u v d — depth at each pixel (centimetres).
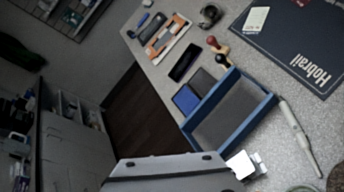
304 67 53.3
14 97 229.4
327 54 50.5
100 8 224.7
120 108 271.8
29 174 144.9
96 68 260.0
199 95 71.6
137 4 240.0
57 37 223.5
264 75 60.3
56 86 250.6
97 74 264.5
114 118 271.4
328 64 49.5
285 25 61.7
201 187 10.2
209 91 70.0
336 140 42.5
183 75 80.3
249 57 65.9
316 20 55.8
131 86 276.1
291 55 56.9
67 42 230.6
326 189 38.9
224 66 68.4
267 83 58.7
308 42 55.1
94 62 255.1
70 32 224.8
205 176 11.5
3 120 167.7
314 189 39.6
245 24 71.7
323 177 41.2
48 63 233.3
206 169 12.4
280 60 58.5
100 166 196.6
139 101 252.9
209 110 65.9
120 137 248.1
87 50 244.4
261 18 68.4
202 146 62.9
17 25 200.3
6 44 193.1
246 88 61.6
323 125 45.4
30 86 237.3
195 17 91.1
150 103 239.0
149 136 219.1
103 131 254.8
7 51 197.0
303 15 59.1
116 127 260.9
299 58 55.1
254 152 53.3
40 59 217.3
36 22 206.9
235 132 53.3
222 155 56.2
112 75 273.3
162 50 93.1
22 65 204.5
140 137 226.8
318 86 49.2
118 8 234.1
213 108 66.2
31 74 231.1
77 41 232.7
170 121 209.6
